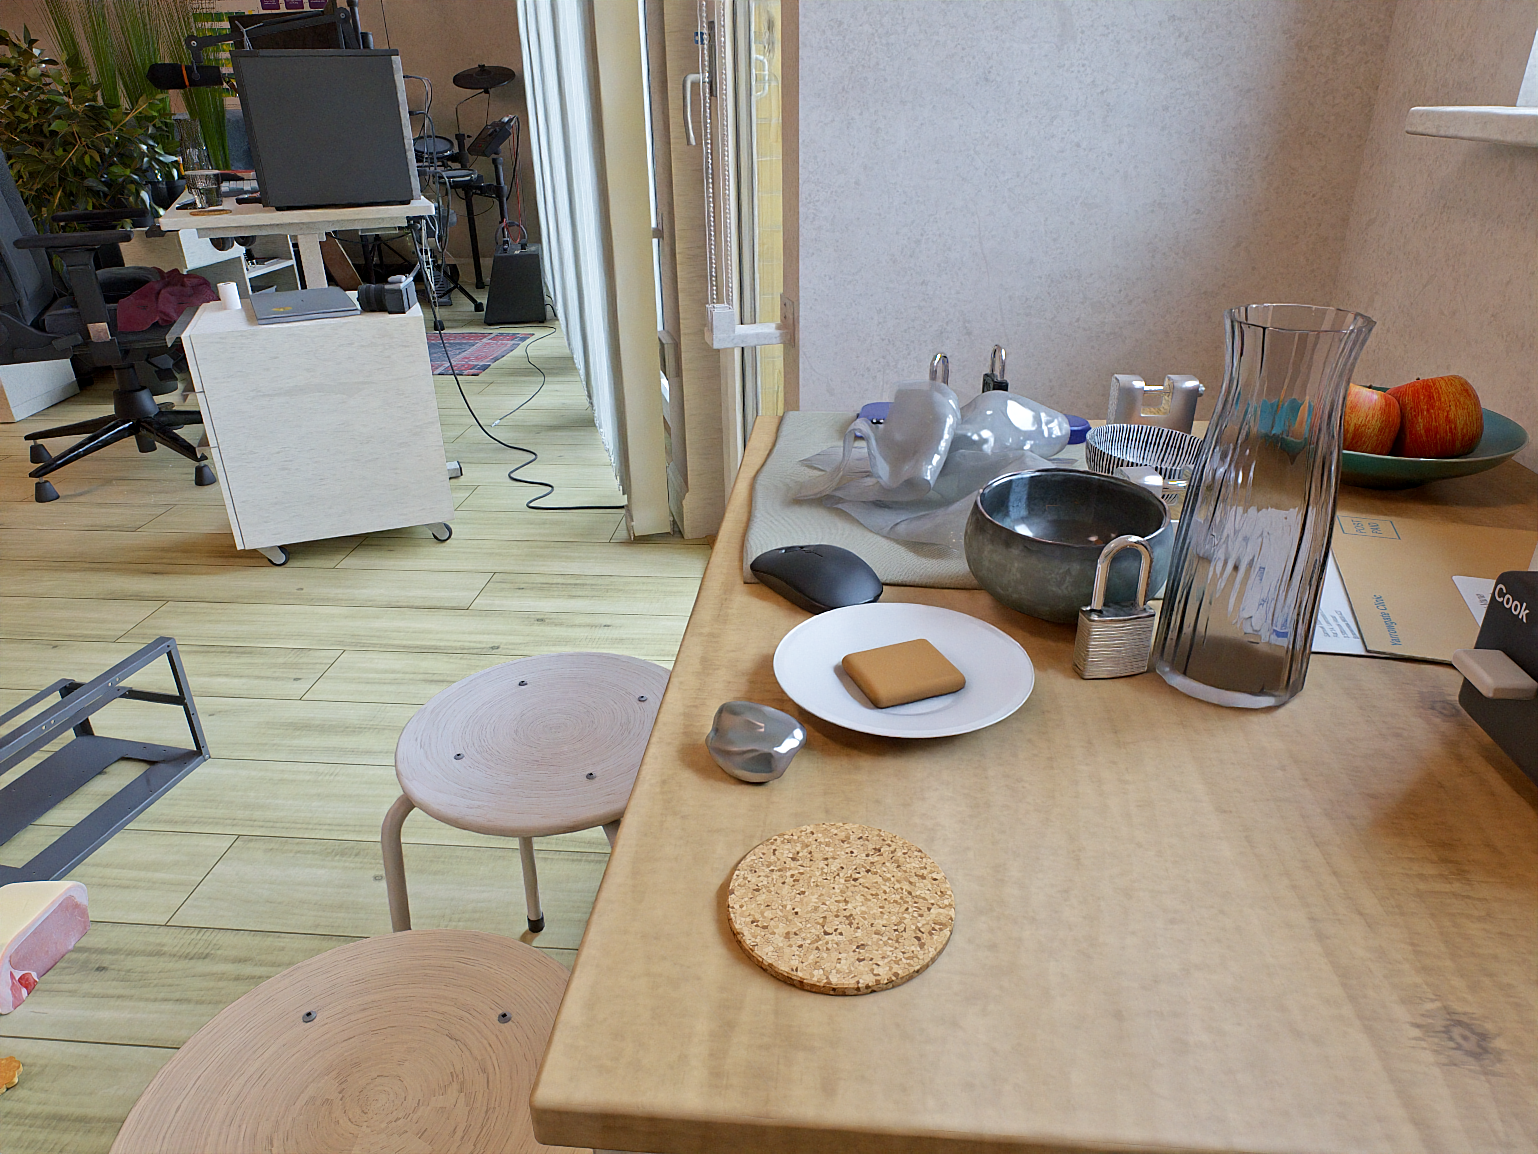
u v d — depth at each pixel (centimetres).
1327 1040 36.7
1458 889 43.4
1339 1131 33.5
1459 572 69.6
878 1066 36.0
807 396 146.3
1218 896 43.2
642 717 107.9
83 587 241.9
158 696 175.8
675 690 58.5
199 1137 65.4
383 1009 74.3
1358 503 82.3
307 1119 66.4
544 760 101.3
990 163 130.9
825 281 139.1
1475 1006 37.9
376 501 248.9
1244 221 131.2
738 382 232.7
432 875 151.9
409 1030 72.6
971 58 125.9
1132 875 44.4
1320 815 47.8
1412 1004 38.1
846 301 140.0
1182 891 43.5
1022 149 129.8
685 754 52.9
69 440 344.3
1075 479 68.2
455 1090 68.2
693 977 39.7
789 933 40.9
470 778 98.9
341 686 200.2
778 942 40.5
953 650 59.9
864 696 56.4
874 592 66.3
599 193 247.5
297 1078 69.2
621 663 118.1
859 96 128.8
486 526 271.8
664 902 43.4
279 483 239.4
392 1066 69.9
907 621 62.3
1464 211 105.0
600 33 208.0
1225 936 41.2
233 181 313.9
